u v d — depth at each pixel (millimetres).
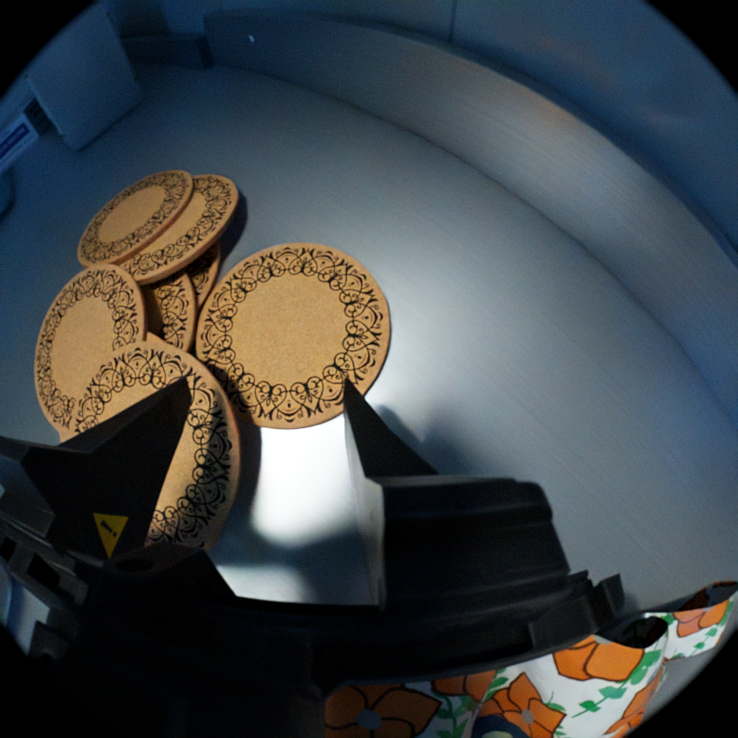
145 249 175
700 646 79
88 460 70
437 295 182
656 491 147
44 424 161
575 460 155
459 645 50
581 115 126
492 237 194
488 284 184
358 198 203
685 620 97
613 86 109
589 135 129
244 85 257
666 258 143
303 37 190
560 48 112
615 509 146
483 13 121
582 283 185
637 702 56
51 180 271
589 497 149
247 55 244
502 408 164
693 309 145
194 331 171
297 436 162
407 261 188
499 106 155
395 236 194
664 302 164
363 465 77
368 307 175
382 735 82
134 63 379
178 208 184
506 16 114
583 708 67
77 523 61
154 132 242
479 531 50
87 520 65
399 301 181
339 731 86
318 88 239
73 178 235
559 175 165
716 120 70
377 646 51
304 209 201
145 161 228
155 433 101
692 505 141
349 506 152
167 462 108
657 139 113
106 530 72
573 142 140
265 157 218
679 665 96
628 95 107
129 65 242
